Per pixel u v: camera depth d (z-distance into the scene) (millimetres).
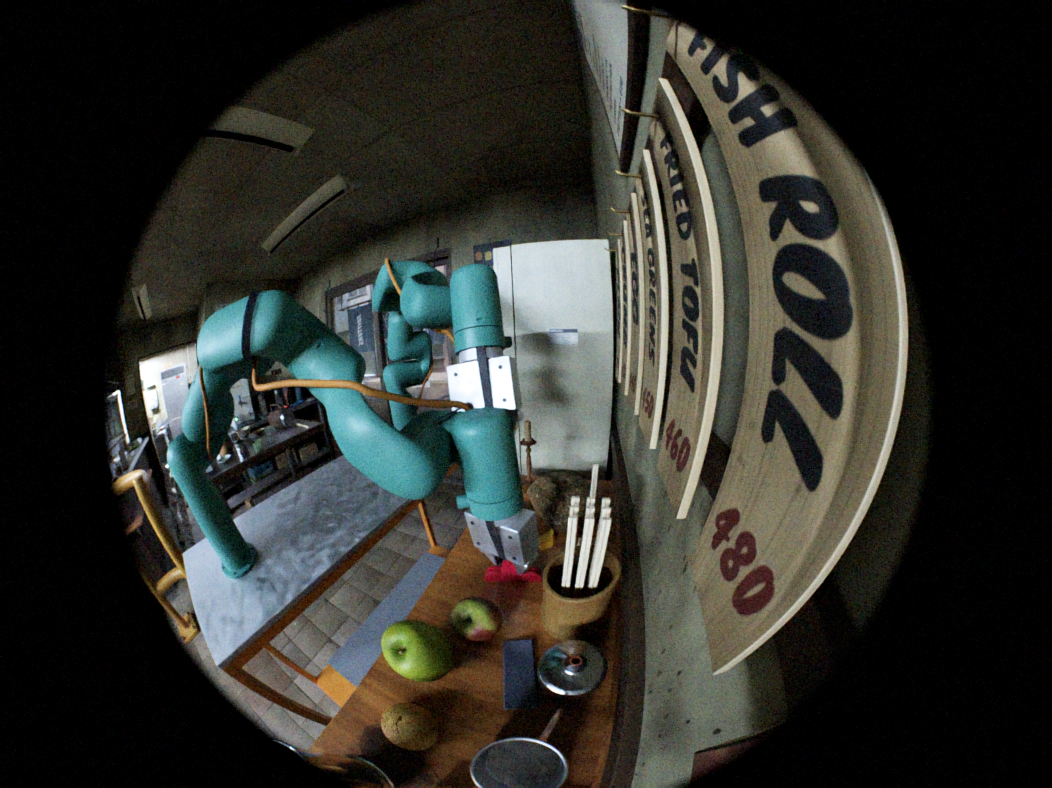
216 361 159
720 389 142
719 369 106
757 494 59
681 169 91
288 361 244
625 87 120
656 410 219
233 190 382
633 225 268
